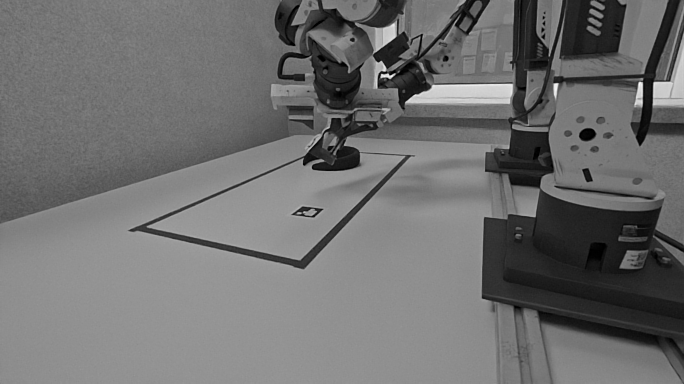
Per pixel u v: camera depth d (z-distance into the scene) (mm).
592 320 266
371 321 317
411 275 389
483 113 1167
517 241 353
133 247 468
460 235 486
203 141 1075
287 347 288
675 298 261
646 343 285
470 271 395
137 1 832
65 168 725
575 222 297
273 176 805
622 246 286
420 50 629
